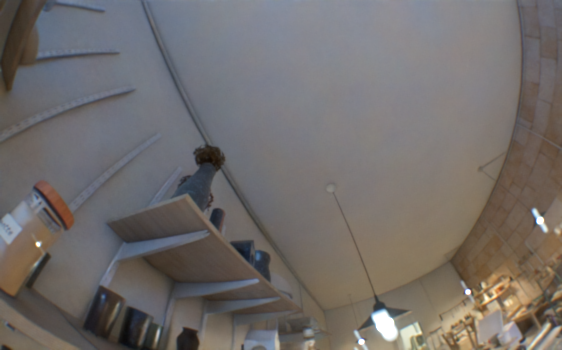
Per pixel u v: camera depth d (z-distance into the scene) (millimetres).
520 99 1059
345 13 953
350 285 3372
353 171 1686
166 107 985
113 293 213
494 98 1176
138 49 751
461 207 2247
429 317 2857
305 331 1018
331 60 1156
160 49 975
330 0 903
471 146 1564
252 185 1727
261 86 1254
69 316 134
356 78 1225
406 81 1213
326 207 1925
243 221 1639
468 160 1684
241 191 1762
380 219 2118
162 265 541
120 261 409
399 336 2531
